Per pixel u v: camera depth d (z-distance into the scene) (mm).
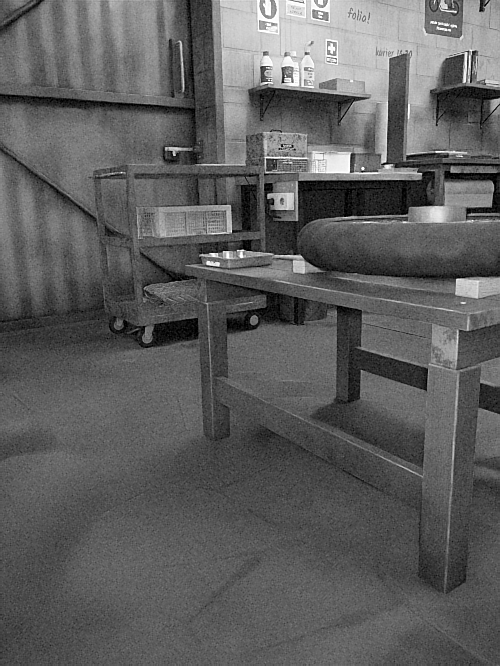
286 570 1042
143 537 1157
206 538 1148
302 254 1187
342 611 934
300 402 1902
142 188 3338
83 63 3041
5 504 1300
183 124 3408
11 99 2881
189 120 3436
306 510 1241
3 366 2429
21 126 2920
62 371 2332
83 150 3119
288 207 2870
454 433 898
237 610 943
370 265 1012
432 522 963
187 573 1041
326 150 3680
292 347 2612
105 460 1510
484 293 936
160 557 1090
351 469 1143
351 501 1272
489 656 835
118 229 3312
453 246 938
